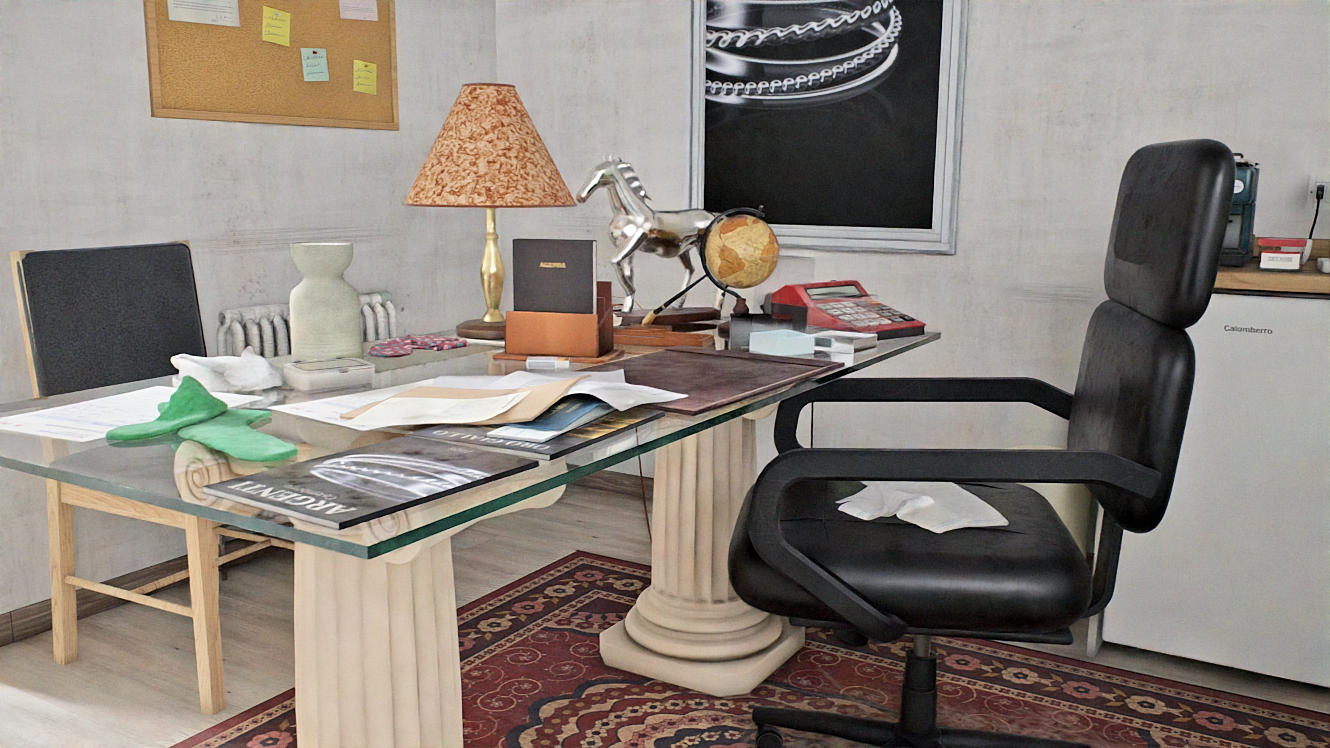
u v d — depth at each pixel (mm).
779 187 3346
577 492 3835
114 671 2428
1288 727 2211
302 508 1052
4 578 2549
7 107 2453
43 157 2531
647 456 3752
